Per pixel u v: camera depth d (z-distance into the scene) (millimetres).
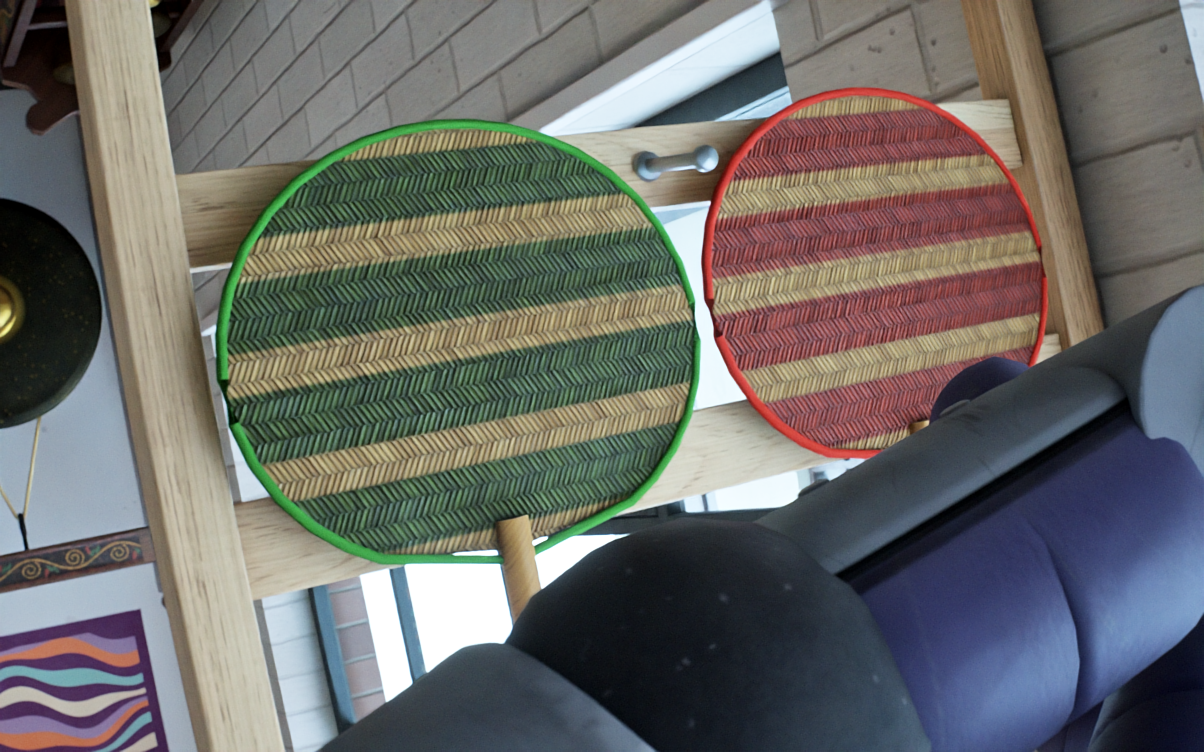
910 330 821
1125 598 78
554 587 76
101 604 3112
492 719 66
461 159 701
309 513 645
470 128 706
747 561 72
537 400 703
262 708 638
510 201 710
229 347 636
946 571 75
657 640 69
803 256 792
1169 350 84
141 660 3137
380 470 663
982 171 869
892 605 74
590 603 72
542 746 64
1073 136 942
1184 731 85
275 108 2358
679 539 75
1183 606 81
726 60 1357
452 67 1747
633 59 1348
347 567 676
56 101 2505
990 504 78
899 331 817
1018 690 75
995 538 77
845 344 799
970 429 83
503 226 706
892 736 69
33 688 3012
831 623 71
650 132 788
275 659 2912
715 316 762
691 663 68
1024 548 76
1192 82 851
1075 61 929
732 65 1384
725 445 786
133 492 3180
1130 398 83
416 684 72
